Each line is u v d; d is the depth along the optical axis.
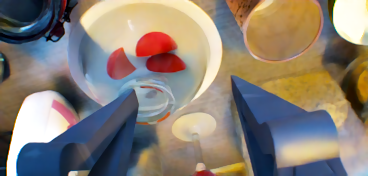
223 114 0.510
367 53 0.449
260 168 0.117
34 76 0.410
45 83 0.421
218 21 0.385
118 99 0.145
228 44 0.411
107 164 0.131
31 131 0.356
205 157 0.593
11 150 0.340
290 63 0.447
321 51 0.437
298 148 0.078
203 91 0.448
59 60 0.397
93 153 0.110
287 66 0.451
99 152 0.114
